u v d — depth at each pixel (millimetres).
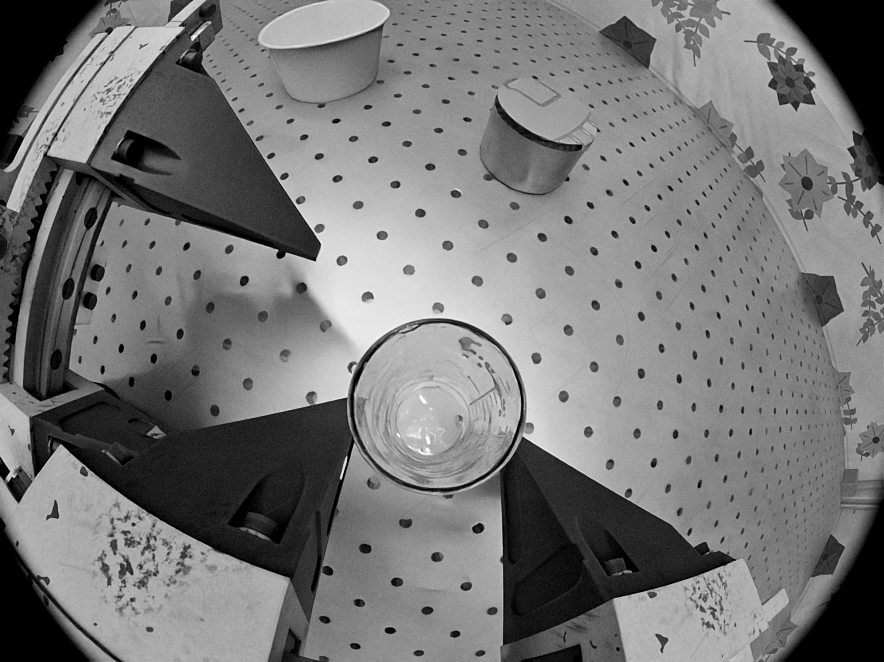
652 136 221
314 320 156
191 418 137
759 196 241
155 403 135
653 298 180
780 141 169
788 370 189
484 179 190
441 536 140
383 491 142
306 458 53
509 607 54
